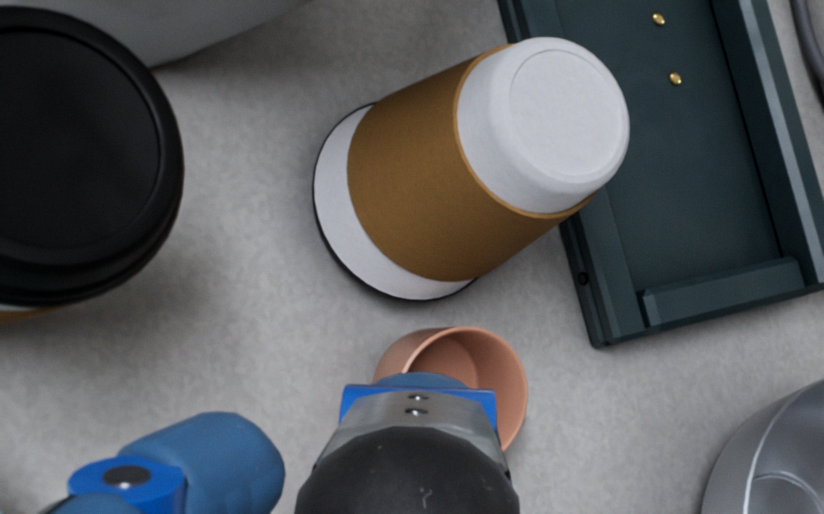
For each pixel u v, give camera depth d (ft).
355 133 1.328
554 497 1.514
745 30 1.721
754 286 1.656
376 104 1.342
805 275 1.715
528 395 1.522
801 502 1.714
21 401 1.209
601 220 1.557
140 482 0.631
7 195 0.893
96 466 0.647
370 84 1.486
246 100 1.396
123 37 1.225
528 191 1.169
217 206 1.354
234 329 1.338
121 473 0.639
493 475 0.352
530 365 1.531
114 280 0.951
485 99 1.151
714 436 1.667
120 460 0.655
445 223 1.243
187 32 1.217
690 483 1.630
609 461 1.567
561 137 1.171
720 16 1.750
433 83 1.241
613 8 1.670
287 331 1.370
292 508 1.335
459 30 1.570
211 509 0.656
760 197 1.750
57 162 0.919
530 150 1.151
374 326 1.428
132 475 0.638
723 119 1.741
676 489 1.616
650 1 1.709
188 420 0.692
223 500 0.663
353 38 1.485
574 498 1.529
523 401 1.391
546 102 1.169
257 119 1.399
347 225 1.341
